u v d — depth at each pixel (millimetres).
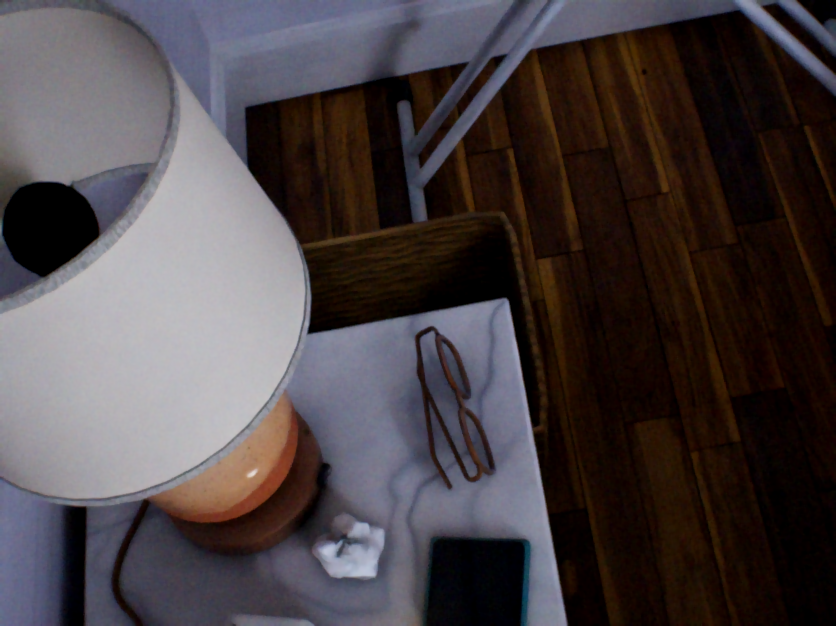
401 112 1810
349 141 1832
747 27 1819
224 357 589
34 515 877
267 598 847
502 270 1664
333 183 1795
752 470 1453
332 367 936
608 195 1699
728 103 1749
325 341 950
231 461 756
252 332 603
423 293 1609
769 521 1416
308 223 1764
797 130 1703
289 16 1766
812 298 1560
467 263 1565
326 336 952
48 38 612
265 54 1808
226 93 1782
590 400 1540
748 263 1604
